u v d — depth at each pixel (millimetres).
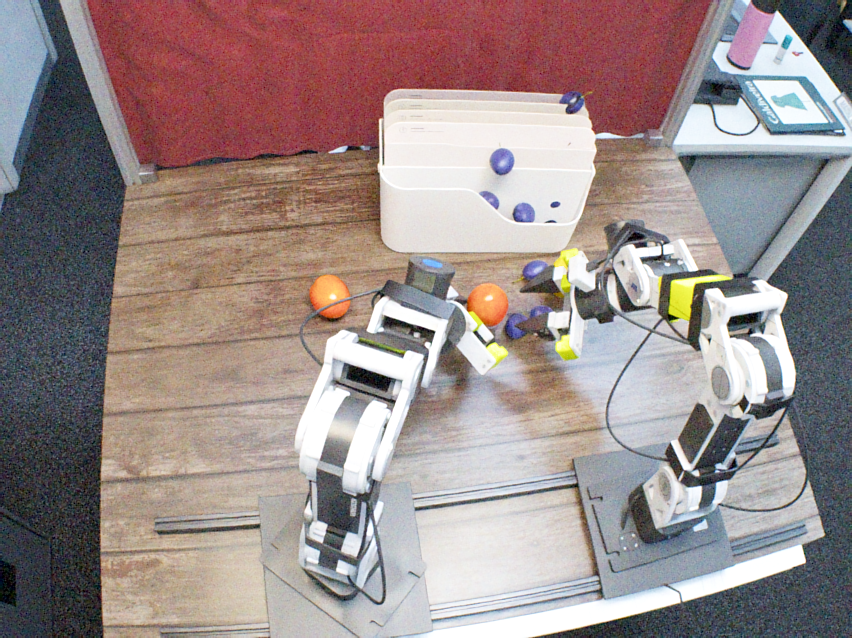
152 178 1164
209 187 1172
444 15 1011
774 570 868
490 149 974
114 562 831
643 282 770
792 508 915
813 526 900
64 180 2235
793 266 2207
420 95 993
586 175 1022
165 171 1189
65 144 2329
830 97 1586
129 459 910
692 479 722
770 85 1550
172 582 826
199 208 1147
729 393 614
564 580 858
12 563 1334
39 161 2282
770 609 1591
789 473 945
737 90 1463
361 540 687
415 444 950
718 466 744
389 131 958
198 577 833
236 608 816
